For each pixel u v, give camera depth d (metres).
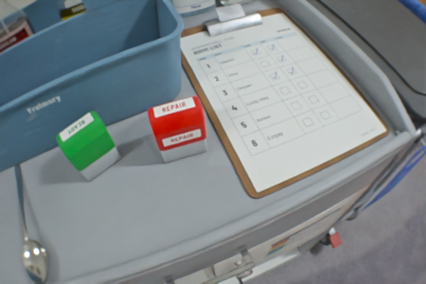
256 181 0.337
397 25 0.449
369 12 0.469
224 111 0.395
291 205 0.306
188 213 0.325
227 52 0.460
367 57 0.391
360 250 1.106
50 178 0.356
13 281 0.273
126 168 0.360
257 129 0.376
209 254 0.331
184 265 0.331
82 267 0.290
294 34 0.483
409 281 0.984
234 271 0.345
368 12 0.469
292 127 0.376
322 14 0.467
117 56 0.300
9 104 0.276
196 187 0.342
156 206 0.331
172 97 0.406
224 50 0.463
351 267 1.070
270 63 0.443
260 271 0.917
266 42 0.472
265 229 0.343
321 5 0.485
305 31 0.490
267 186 0.333
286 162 0.348
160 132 0.308
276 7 0.542
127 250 0.303
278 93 0.408
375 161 0.330
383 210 1.195
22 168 0.366
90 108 0.351
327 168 0.346
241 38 0.479
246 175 0.344
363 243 1.122
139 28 0.429
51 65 0.405
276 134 0.371
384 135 0.363
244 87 0.417
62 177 0.356
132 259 0.297
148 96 0.381
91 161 0.328
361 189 0.452
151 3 0.403
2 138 0.311
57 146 0.384
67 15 0.395
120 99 0.362
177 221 0.320
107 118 0.381
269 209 0.304
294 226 0.415
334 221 0.611
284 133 0.371
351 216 1.007
